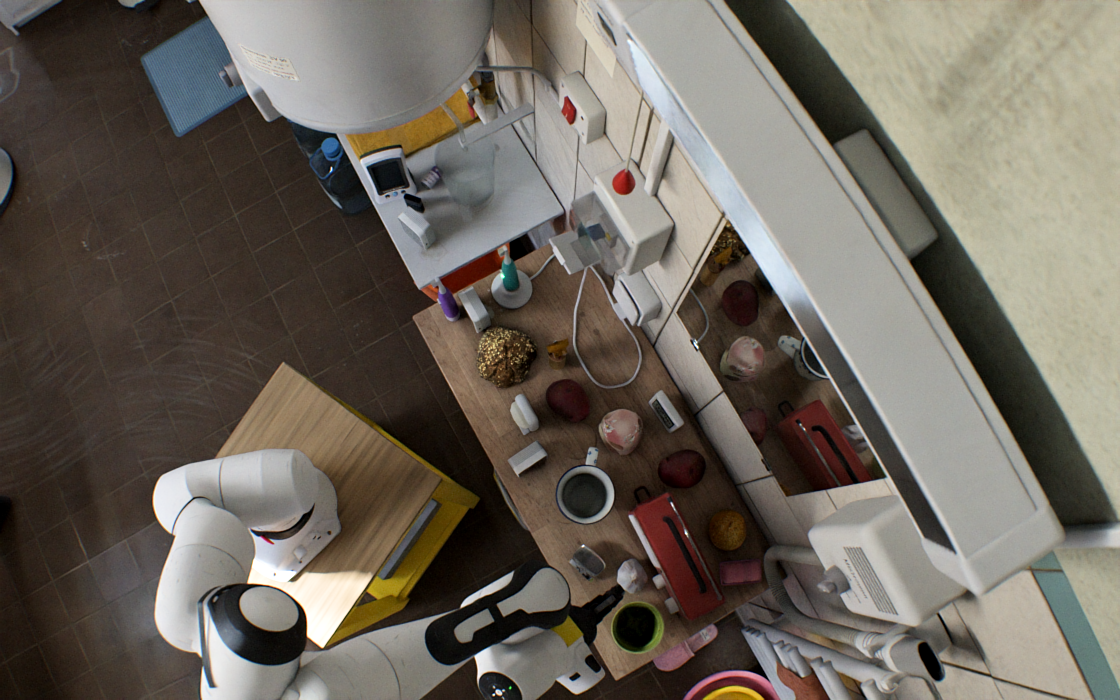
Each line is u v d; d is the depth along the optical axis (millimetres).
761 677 2105
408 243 1668
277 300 2444
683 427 1547
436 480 1482
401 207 1685
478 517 2313
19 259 2472
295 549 1394
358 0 865
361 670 895
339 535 1458
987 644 797
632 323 1426
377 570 1447
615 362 1573
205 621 866
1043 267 468
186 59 2628
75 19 2681
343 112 1094
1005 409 584
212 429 2357
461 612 1001
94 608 2233
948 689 968
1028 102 410
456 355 1573
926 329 520
